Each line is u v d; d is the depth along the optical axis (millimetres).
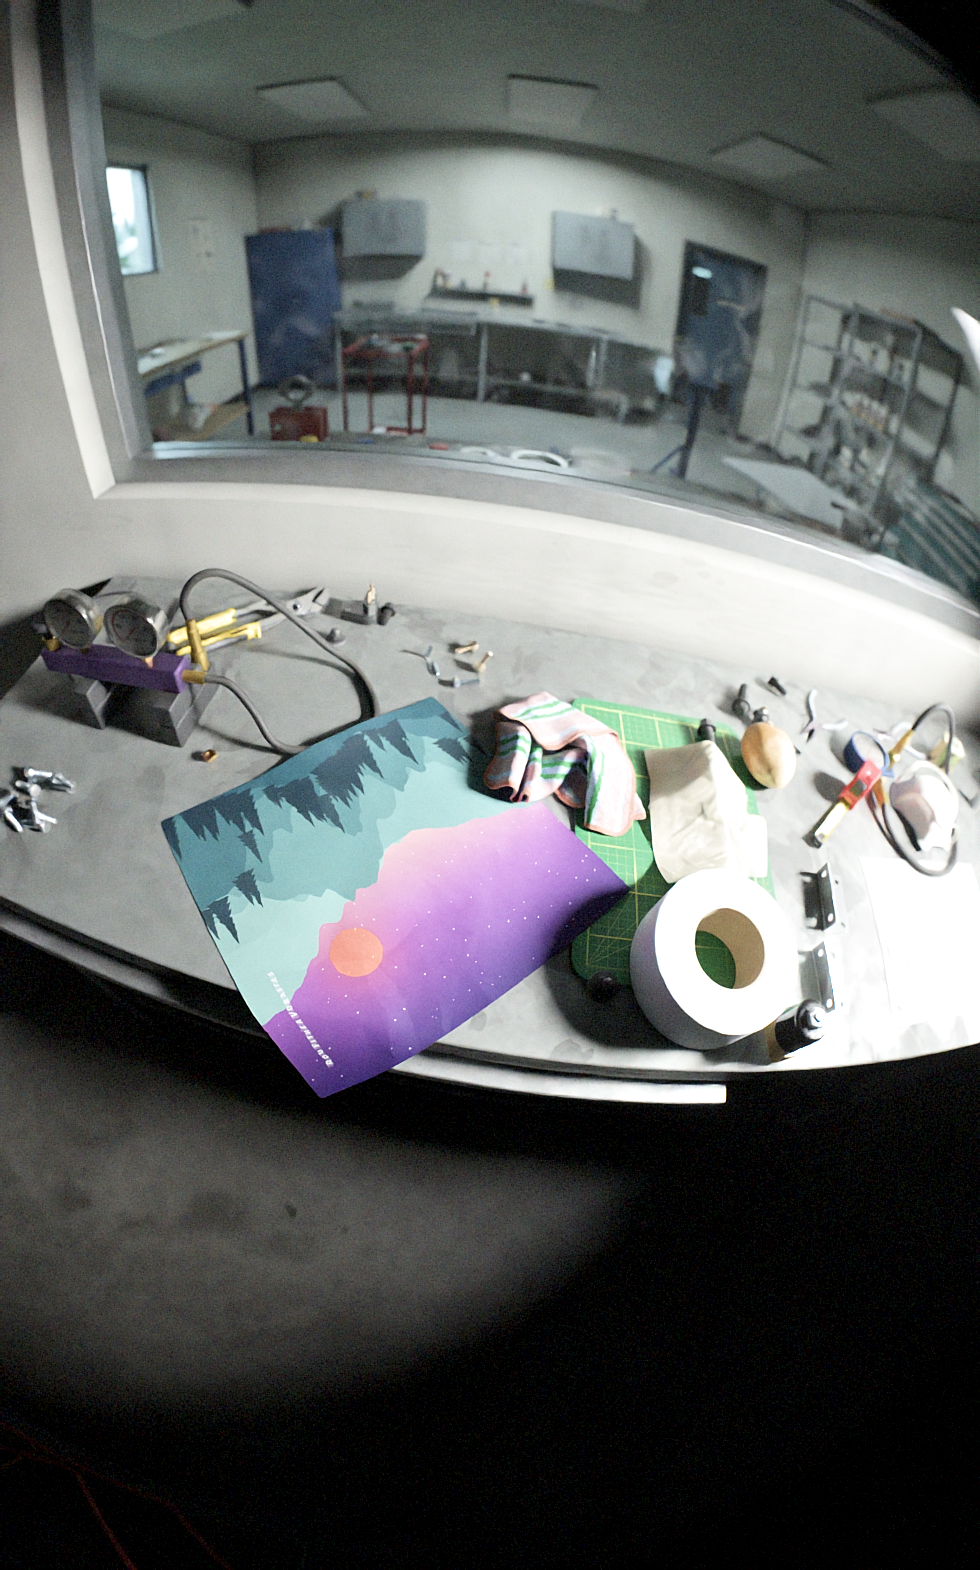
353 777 581
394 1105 1035
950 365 1381
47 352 642
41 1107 1022
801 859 447
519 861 496
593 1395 415
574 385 4656
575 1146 906
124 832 547
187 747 626
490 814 536
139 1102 1051
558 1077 389
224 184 3671
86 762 618
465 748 599
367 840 526
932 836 395
